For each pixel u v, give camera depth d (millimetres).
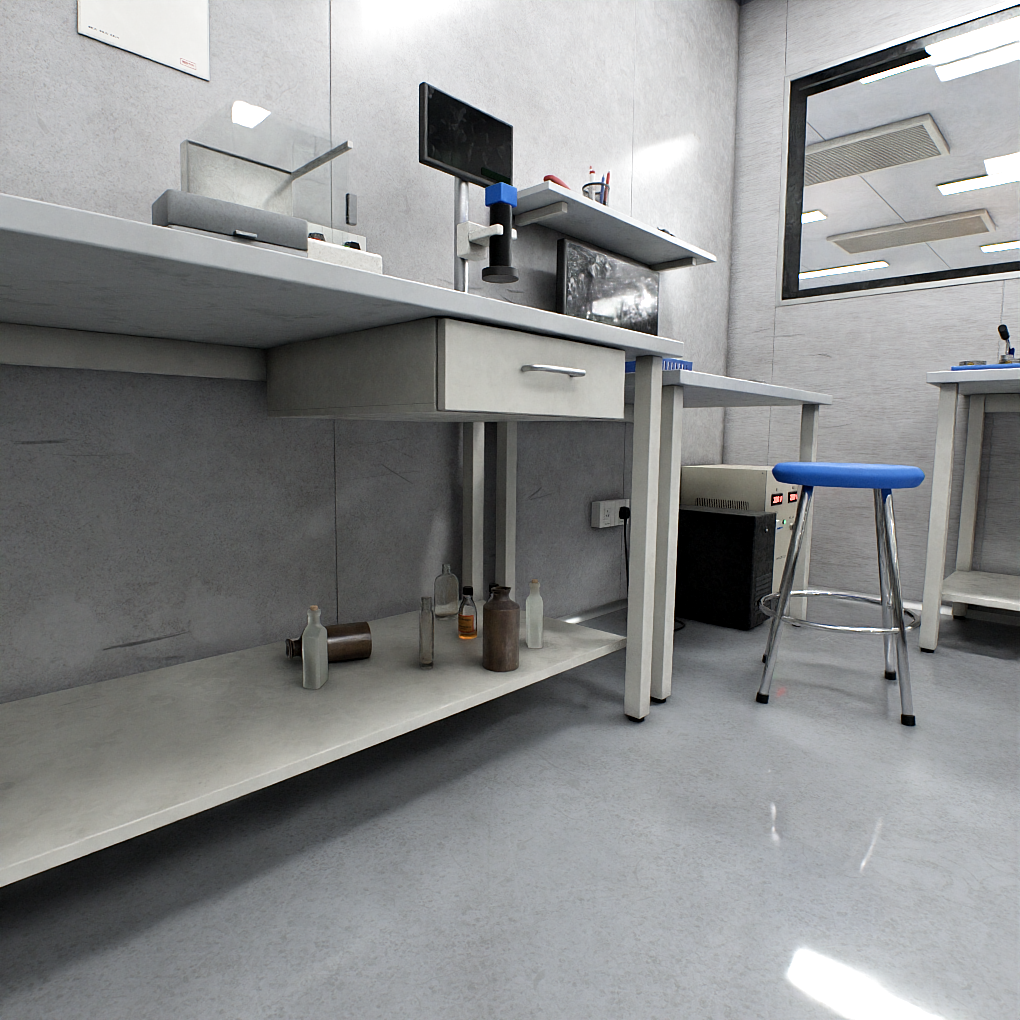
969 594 1857
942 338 2253
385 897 848
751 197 2681
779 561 2459
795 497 2511
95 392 1119
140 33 1111
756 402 1993
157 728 953
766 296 2670
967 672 1700
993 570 2198
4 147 995
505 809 1058
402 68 1508
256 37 1260
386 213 1513
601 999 693
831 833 995
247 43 1249
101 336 1059
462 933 787
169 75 1155
